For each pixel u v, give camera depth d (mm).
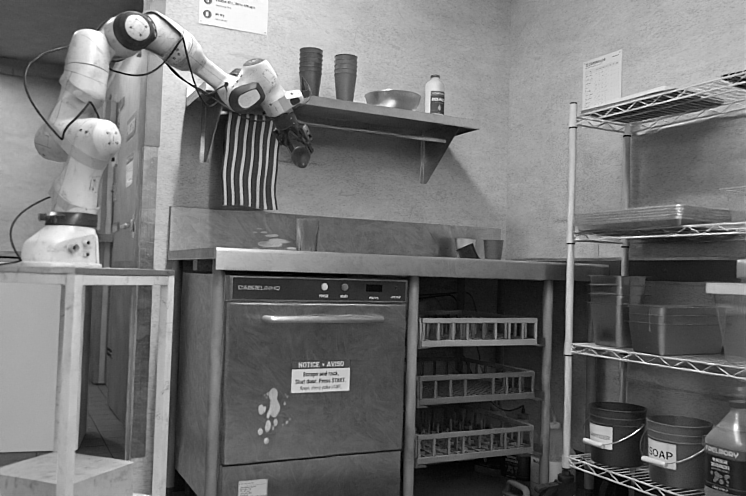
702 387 2457
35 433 3266
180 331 2717
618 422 2440
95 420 3975
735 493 2037
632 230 2357
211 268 2422
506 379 2657
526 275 2614
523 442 2786
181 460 2607
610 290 2485
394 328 2400
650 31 2729
